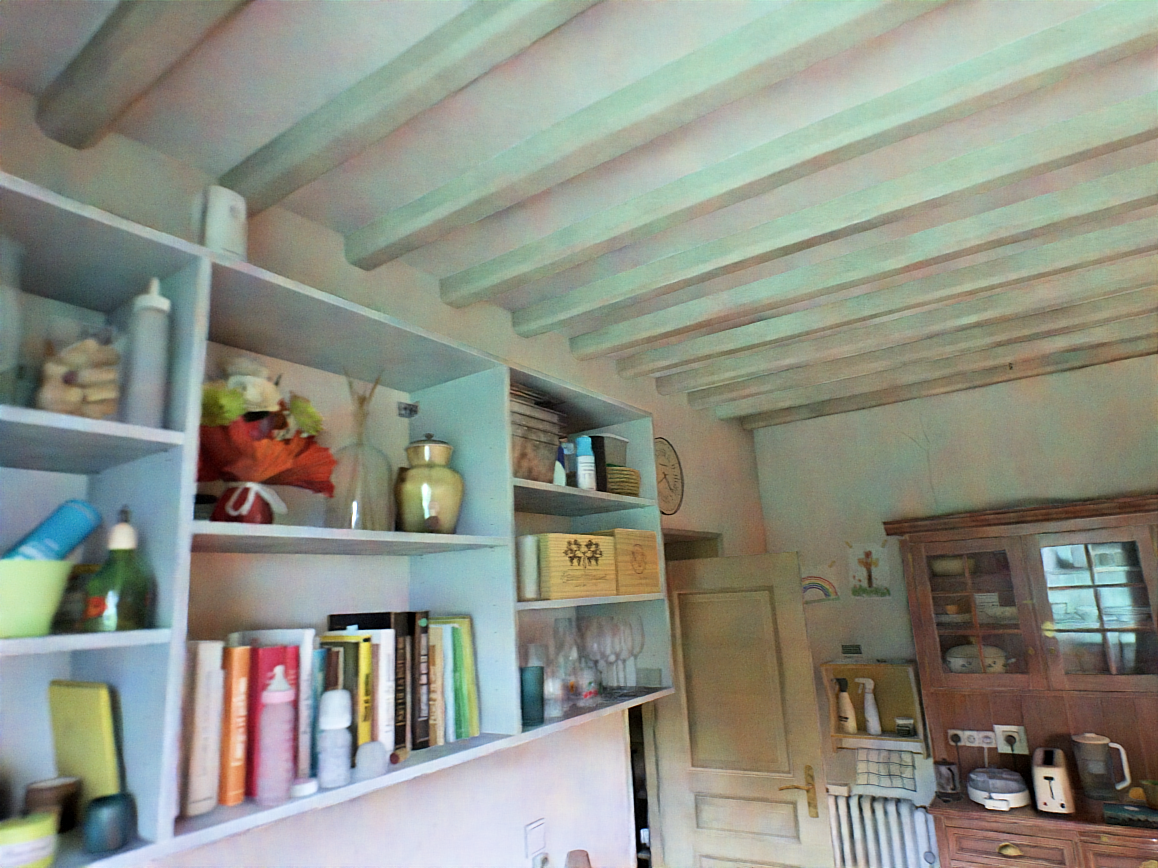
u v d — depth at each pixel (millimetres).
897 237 2031
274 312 1366
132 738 1020
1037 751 3062
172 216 1473
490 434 1741
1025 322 2715
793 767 3027
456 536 1512
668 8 1182
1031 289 2425
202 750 1086
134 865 952
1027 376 3321
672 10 1187
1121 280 2278
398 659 1430
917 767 3466
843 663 3586
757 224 1915
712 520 3519
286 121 1404
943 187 1663
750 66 1226
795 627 3124
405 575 1828
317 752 1248
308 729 1246
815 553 3917
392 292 1965
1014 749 3249
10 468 1164
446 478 1609
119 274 1178
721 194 1631
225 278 1215
